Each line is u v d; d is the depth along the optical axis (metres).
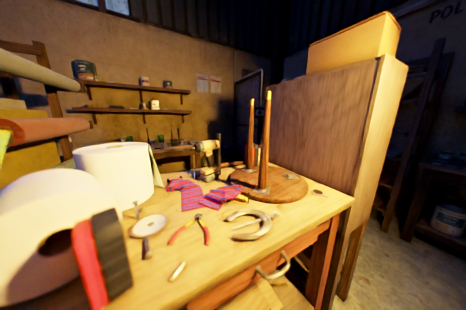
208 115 2.660
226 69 2.647
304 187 0.640
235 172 0.805
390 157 1.400
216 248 0.362
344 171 0.637
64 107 1.762
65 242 0.293
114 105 1.986
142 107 2.020
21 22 1.492
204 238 0.391
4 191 0.297
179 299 0.267
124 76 1.974
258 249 0.360
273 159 1.041
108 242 0.230
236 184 0.661
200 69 2.430
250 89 2.365
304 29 2.691
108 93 1.930
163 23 2.140
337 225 0.640
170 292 0.270
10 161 0.796
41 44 1.053
